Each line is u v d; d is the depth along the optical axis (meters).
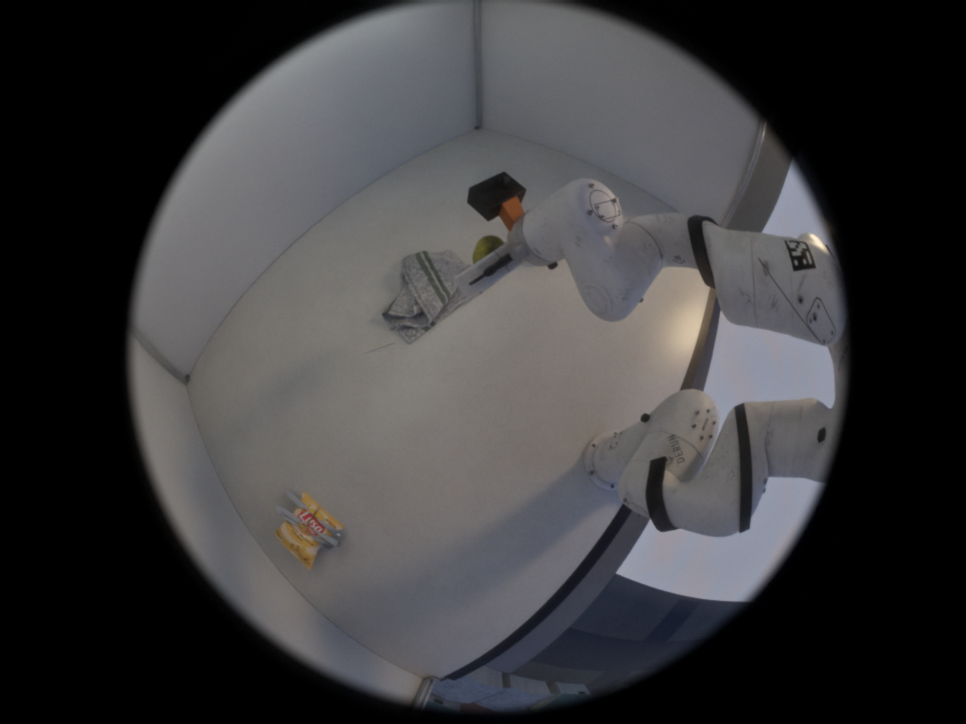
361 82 0.584
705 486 0.202
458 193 0.930
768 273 0.132
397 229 0.854
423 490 0.545
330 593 0.418
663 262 0.306
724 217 0.789
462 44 0.681
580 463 0.567
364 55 0.468
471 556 0.487
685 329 0.702
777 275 0.124
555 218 0.282
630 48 0.412
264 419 0.594
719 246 0.175
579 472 0.559
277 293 0.762
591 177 1.002
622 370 0.653
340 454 0.570
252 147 0.452
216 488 0.451
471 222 0.859
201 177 0.329
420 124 0.953
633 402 0.620
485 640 0.388
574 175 1.001
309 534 0.449
